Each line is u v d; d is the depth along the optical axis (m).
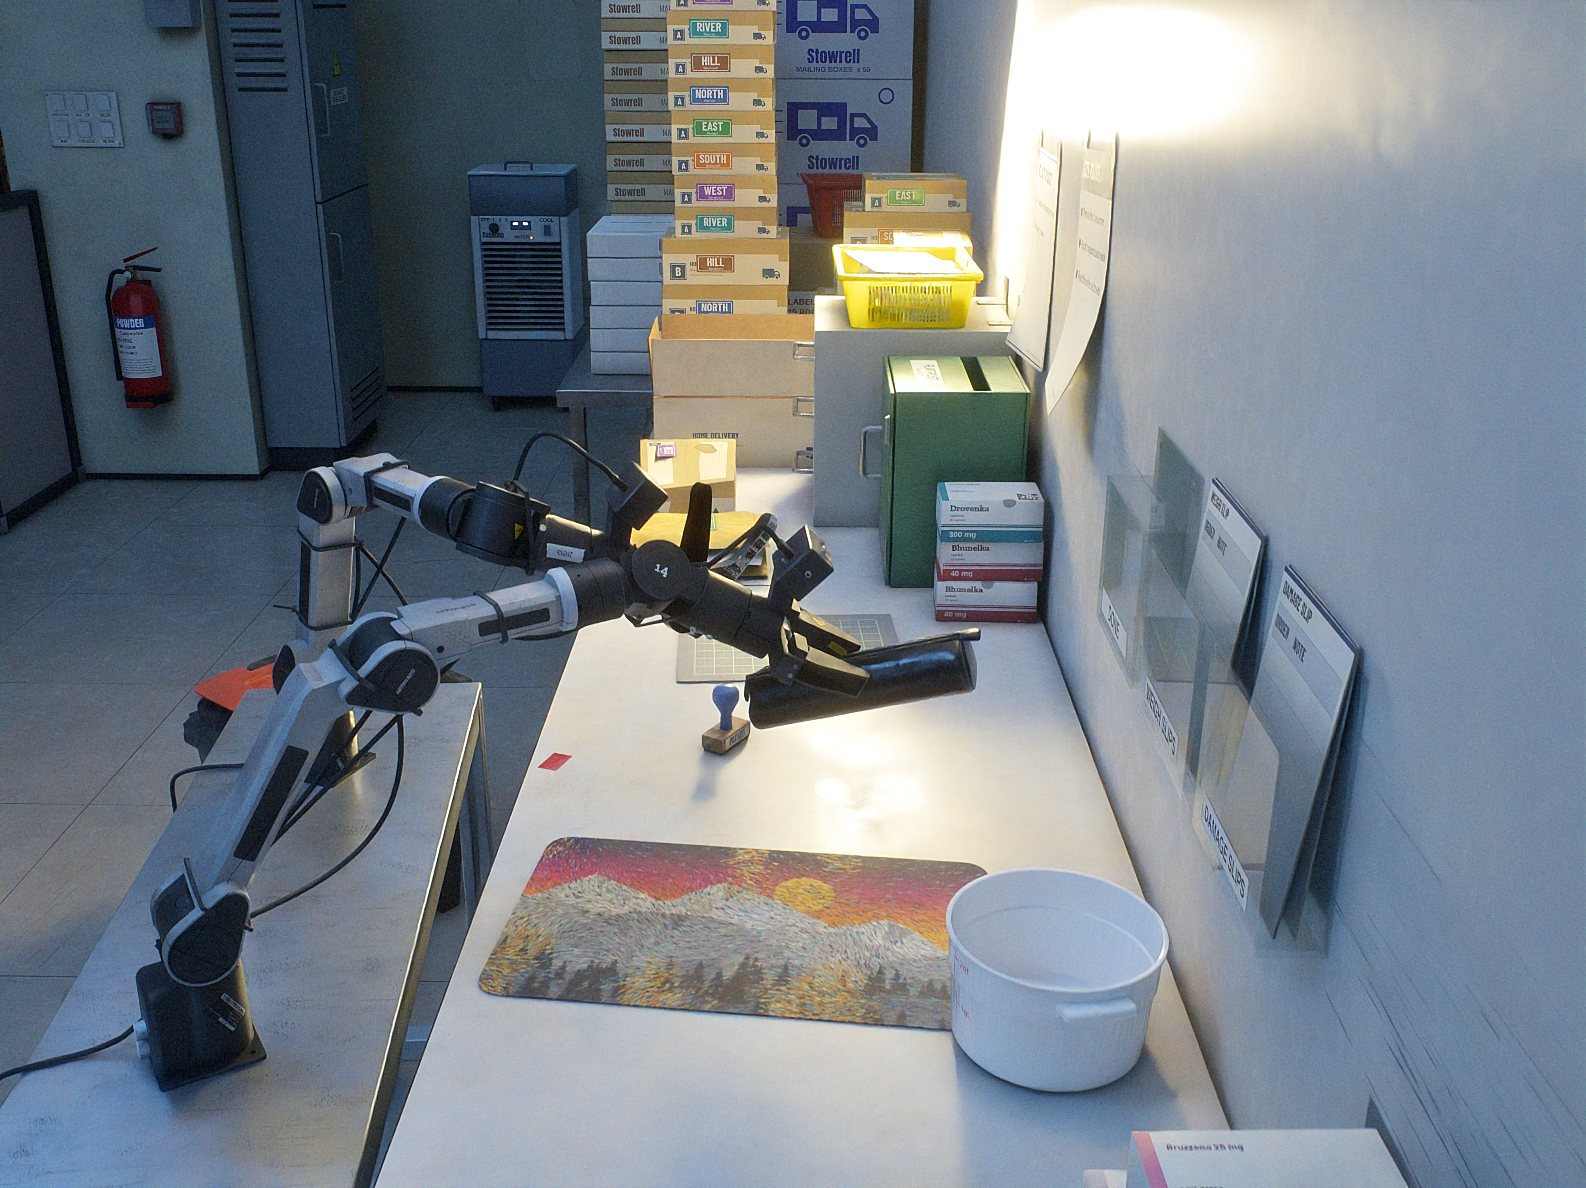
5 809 3.192
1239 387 1.227
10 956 2.705
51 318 5.125
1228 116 1.266
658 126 4.086
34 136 4.959
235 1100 1.316
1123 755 1.661
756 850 1.595
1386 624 0.912
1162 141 1.503
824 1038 1.310
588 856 1.583
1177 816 1.418
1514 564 0.748
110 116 4.923
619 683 1.985
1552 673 0.709
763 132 2.979
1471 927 0.792
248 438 5.306
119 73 4.886
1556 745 0.704
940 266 2.536
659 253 3.493
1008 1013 1.221
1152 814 1.520
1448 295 0.828
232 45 4.945
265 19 4.916
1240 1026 1.208
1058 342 2.117
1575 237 0.691
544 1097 1.239
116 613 4.204
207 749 2.536
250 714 2.022
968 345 2.459
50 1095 1.321
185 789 3.276
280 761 1.304
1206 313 1.331
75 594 4.335
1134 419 1.620
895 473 2.245
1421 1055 0.855
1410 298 0.880
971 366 2.424
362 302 5.594
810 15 4.447
